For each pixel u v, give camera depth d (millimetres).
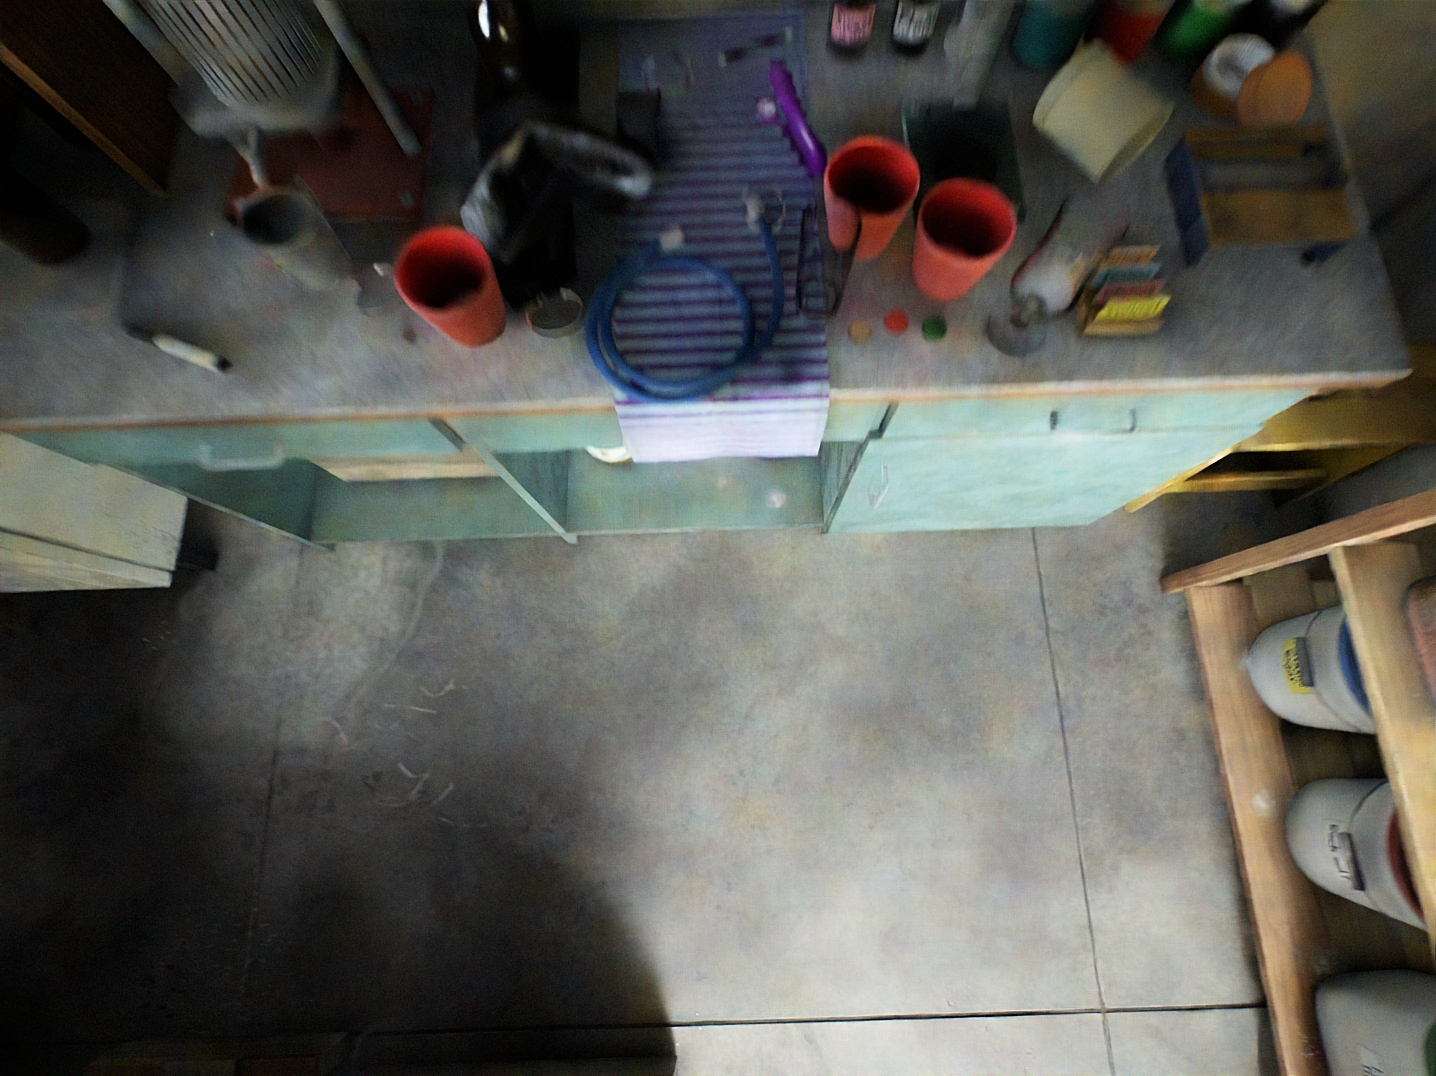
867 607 1609
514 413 853
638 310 851
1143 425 1012
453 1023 1403
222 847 1492
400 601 1624
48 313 835
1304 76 875
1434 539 1135
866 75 940
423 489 1589
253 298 863
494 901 1459
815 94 933
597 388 826
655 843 1484
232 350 845
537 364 835
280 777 1527
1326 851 1274
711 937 1437
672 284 859
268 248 828
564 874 1471
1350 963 1324
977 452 1095
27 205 802
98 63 809
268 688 1577
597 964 1427
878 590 1618
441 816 1503
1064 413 961
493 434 967
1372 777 1409
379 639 1602
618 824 1495
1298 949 1331
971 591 1615
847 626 1598
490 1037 1396
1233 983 1405
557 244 851
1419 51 1083
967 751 1525
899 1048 1383
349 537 1562
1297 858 1359
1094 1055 1376
